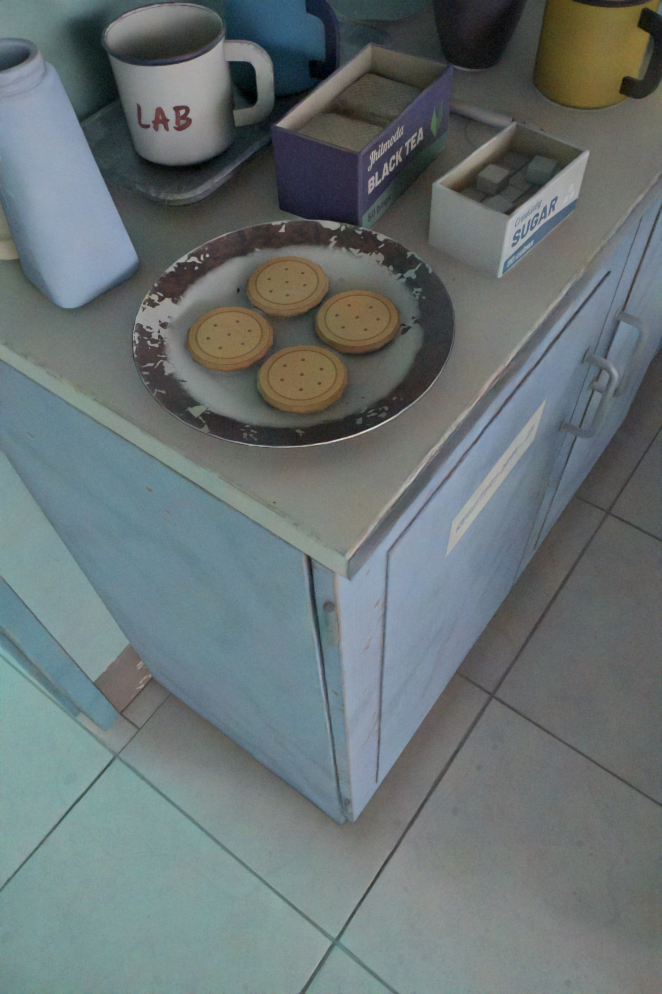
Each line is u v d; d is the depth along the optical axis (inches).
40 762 43.71
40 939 38.64
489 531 28.17
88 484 22.73
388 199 20.29
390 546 18.20
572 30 21.28
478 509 24.27
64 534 30.82
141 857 40.65
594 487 52.86
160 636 33.86
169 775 43.02
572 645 46.42
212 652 29.12
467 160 18.81
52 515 29.57
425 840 40.56
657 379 58.23
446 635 32.11
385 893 39.21
